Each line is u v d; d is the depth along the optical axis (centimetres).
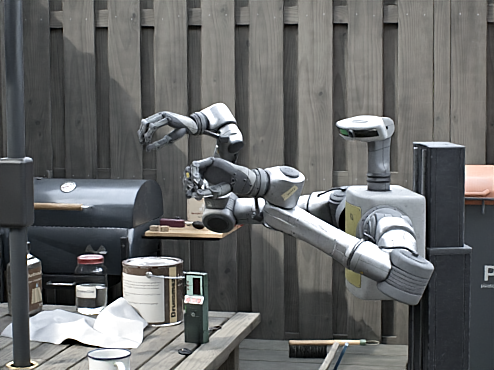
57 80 507.3
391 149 480.0
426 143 322.3
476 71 466.6
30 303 309.6
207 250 496.6
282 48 482.1
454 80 468.7
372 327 484.9
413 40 470.7
